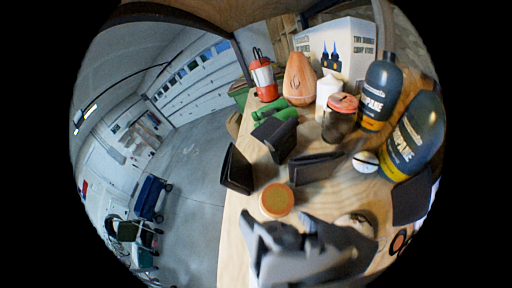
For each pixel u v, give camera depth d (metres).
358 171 0.138
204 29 0.211
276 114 0.291
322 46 0.228
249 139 0.324
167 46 1.718
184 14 0.108
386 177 0.086
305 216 0.077
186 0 0.075
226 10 0.193
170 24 0.988
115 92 1.157
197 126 3.190
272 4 0.219
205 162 1.740
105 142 1.109
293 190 0.172
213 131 2.485
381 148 0.111
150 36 0.866
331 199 0.131
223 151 1.798
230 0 0.143
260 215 0.156
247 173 0.199
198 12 0.142
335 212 0.112
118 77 0.903
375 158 0.106
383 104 0.107
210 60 2.246
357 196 0.110
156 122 3.615
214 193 1.213
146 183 1.188
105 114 1.139
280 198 0.130
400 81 0.056
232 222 0.156
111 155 1.289
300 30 0.566
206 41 1.874
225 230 0.145
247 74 0.658
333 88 0.173
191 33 1.630
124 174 1.718
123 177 1.637
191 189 1.362
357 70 0.166
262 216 0.153
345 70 0.184
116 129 1.667
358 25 0.083
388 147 0.088
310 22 0.454
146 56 1.373
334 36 0.156
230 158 0.160
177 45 1.785
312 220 0.063
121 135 1.776
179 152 2.390
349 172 0.147
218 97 3.155
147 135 3.141
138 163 2.451
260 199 0.137
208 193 1.235
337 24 0.120
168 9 0.063
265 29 1.726
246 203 0.181
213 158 1.749
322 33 0.192
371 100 0.130
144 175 2.280
